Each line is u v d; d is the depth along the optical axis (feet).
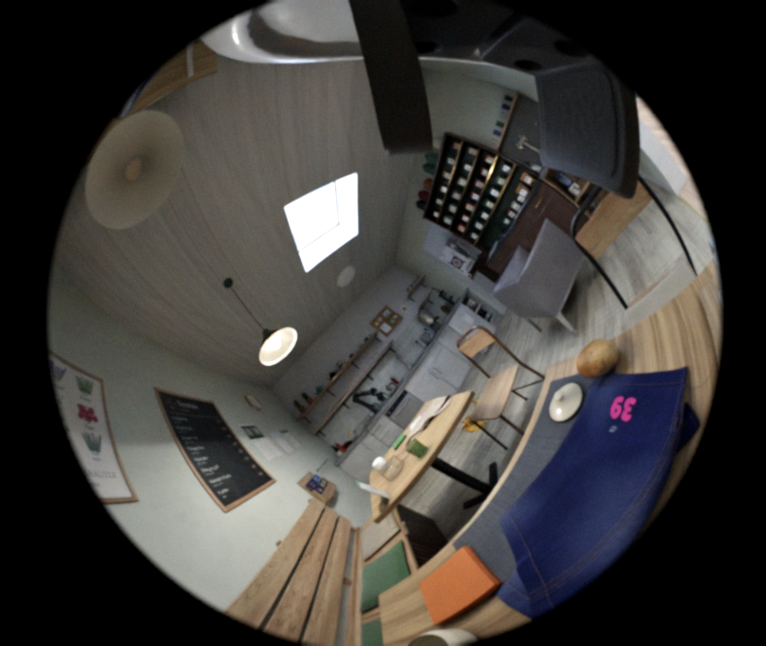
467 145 5.278
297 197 4.461
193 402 2.814
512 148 4.252
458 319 10.263
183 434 1.800
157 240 1.793
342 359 10.828
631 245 1.769
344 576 1.115
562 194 3.570
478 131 4.527
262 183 3.296
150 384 1.718
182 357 3.607
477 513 0.703
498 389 3.391
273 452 4.194
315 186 4.674
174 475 0.940
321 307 9.537
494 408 3.035
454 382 8.806
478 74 2.070
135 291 1.676
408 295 12.430
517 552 0.243
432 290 13.519
